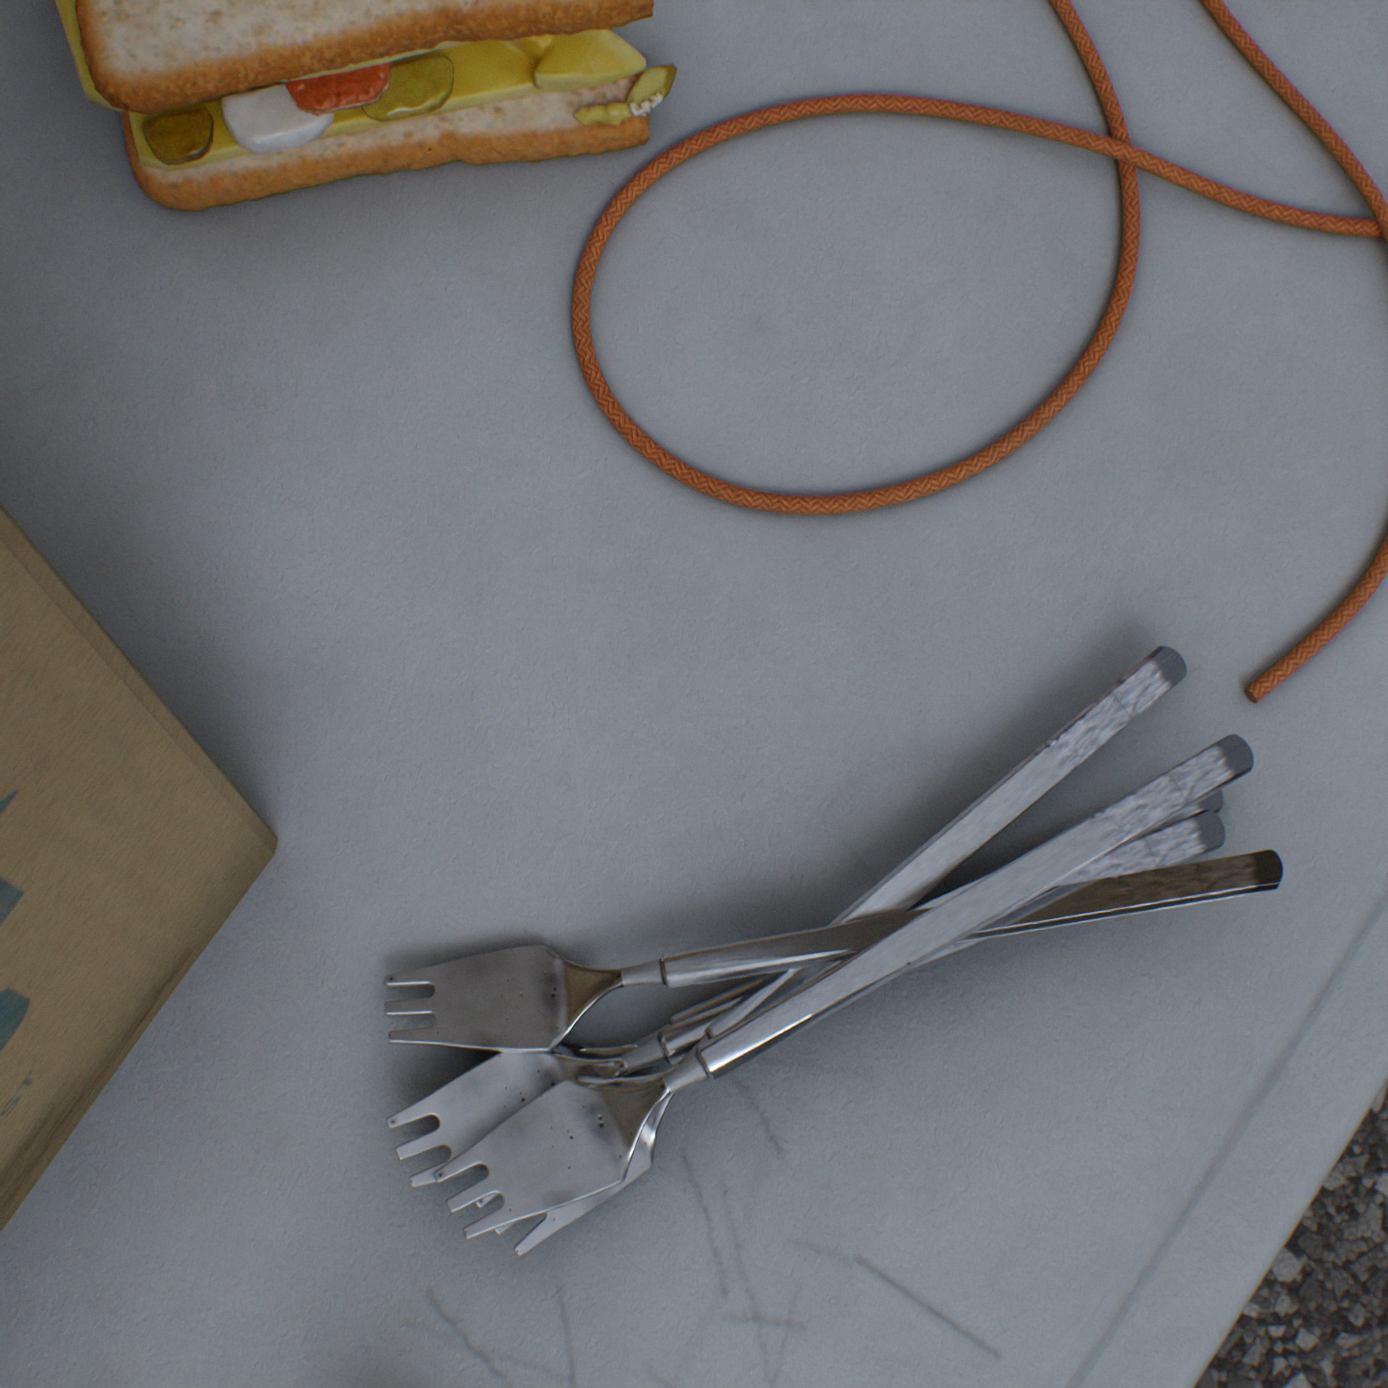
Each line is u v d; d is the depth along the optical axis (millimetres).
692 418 558
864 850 536
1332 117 575
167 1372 512
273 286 566
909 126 574
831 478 555
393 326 563
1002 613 548
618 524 553
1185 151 573
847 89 576
